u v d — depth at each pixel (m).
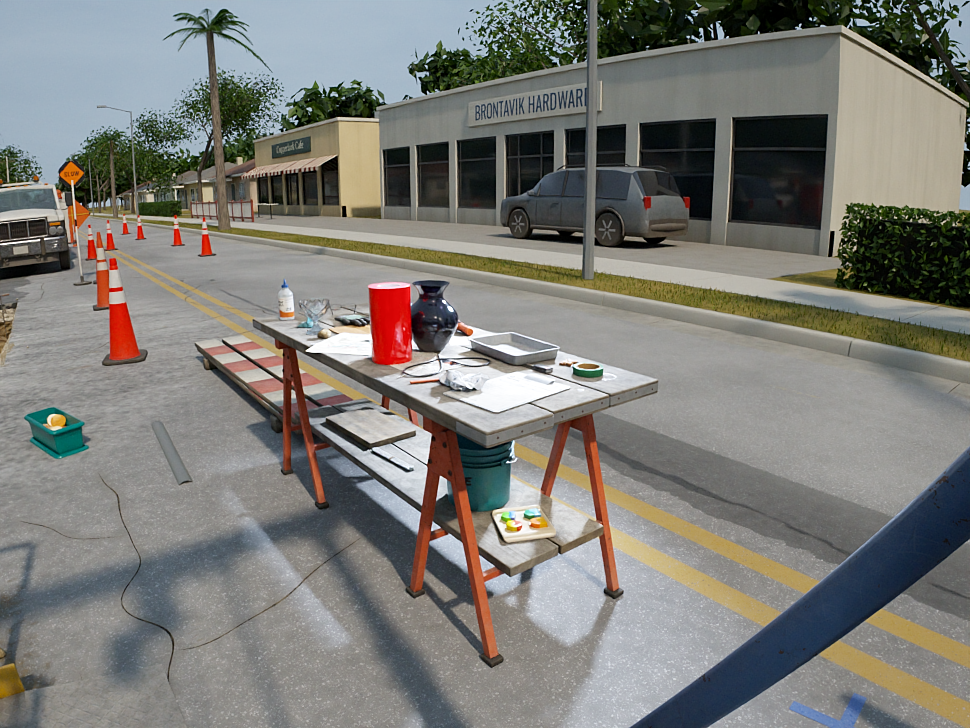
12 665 1.492
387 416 2.992
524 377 1.980
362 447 2.708
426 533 2.051
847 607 0.503
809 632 0.536
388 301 2.086
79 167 9.919
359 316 2.815
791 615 0.549
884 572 0.472
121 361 5.156
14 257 11.709
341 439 2.793
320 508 2.788
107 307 7.815
